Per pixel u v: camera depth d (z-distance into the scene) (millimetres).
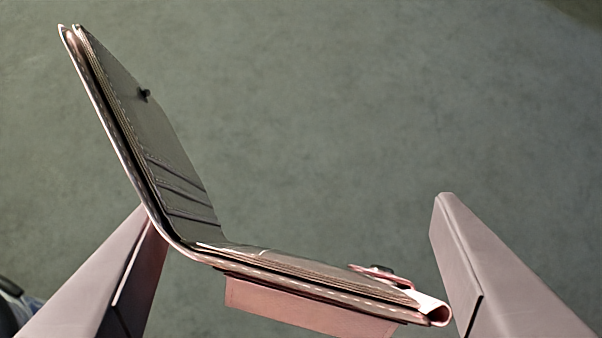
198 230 152
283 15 1387
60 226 1111
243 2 1397
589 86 1362
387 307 113
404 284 154
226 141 1221
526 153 1260
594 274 1142
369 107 1284
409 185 1204
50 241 1096
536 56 1390
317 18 1390
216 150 1210
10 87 1246
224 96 1271
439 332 1070
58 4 1362
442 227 118
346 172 1208
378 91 1305
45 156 1176
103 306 93
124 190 1155
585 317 1099
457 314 107
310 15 1392
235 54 1324
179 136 1219
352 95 1295
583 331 82
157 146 143
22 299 782
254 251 137
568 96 1342
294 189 1182
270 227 1142
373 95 1299
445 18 1421
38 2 1361
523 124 1295
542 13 1459
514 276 95
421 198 1193
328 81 1308
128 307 100
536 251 1157
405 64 1345
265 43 1344
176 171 153
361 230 1152
